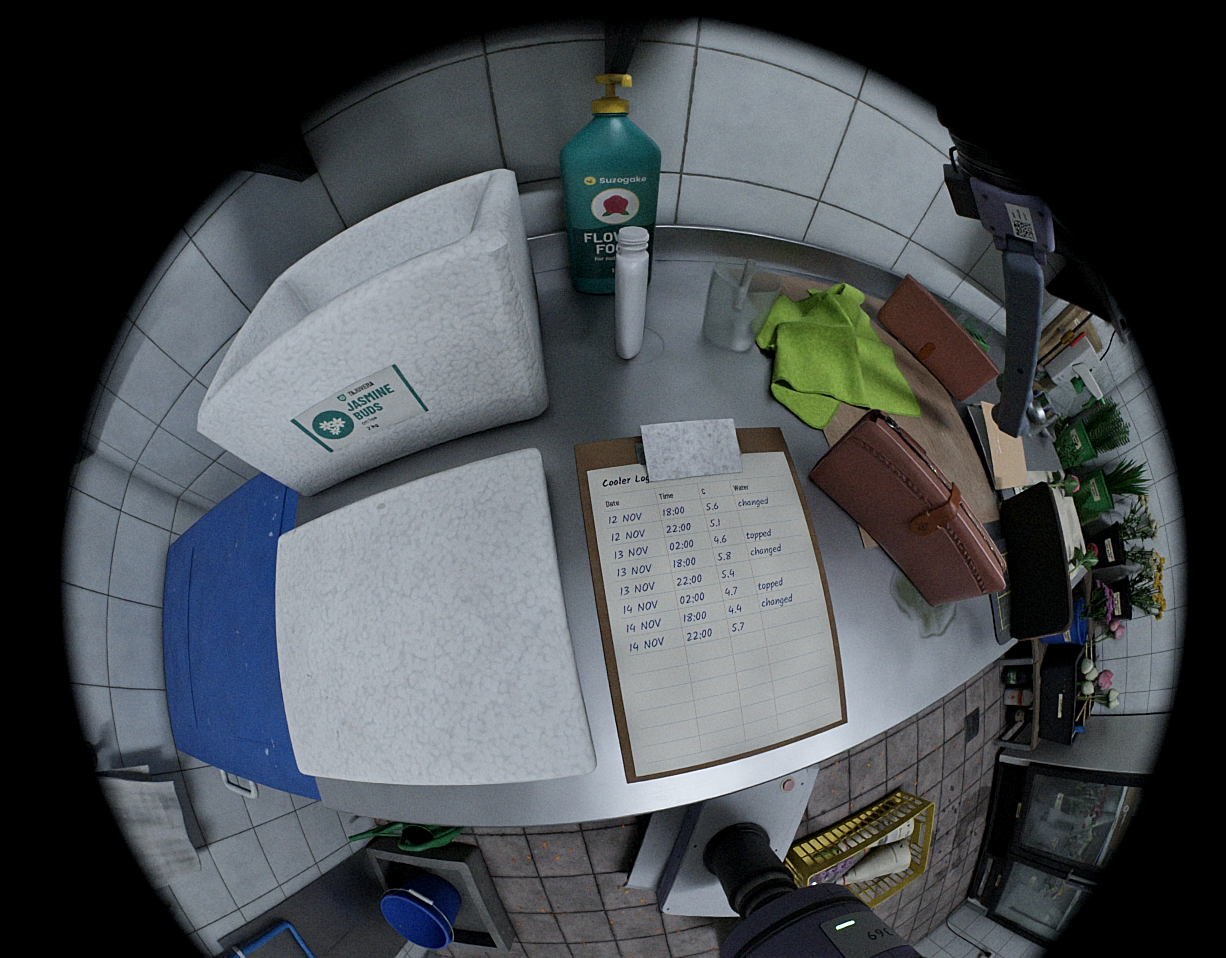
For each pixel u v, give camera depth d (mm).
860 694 250
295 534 237
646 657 251
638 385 299
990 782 956
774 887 500
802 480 284
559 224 276
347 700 212
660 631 254
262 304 132
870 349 319
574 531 271
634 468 277
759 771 239
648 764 236
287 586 227
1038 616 209
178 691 257
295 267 143
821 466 260
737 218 279
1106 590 402
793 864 856
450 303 147
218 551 316
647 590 259
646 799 235
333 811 751
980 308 304
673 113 122
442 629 225
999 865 625
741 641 253
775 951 279
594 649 256
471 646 224
